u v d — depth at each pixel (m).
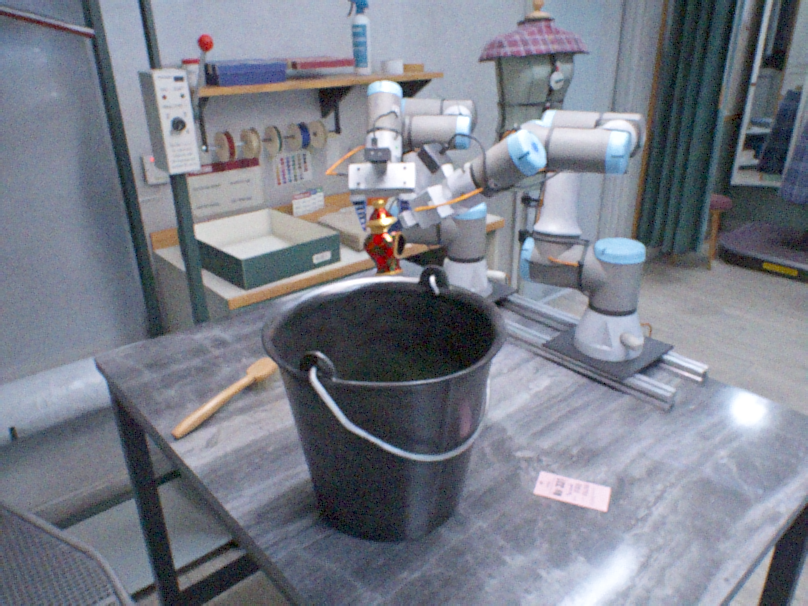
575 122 1.110
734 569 0.763
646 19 3.454
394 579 0.753
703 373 1.141
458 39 2.627
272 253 1.725
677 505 0.864
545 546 0.798
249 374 1.127
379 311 0.935
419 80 2.371
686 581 0.747
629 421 1.046
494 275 1.430
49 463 2.020
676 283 3.974
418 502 0.776
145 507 1.391
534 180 2.489
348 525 0.806
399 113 1.120
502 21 2.764
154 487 1.391
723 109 3.606
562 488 0.896
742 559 0.777
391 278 0.933
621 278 1.115
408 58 2.485
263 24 2.057
